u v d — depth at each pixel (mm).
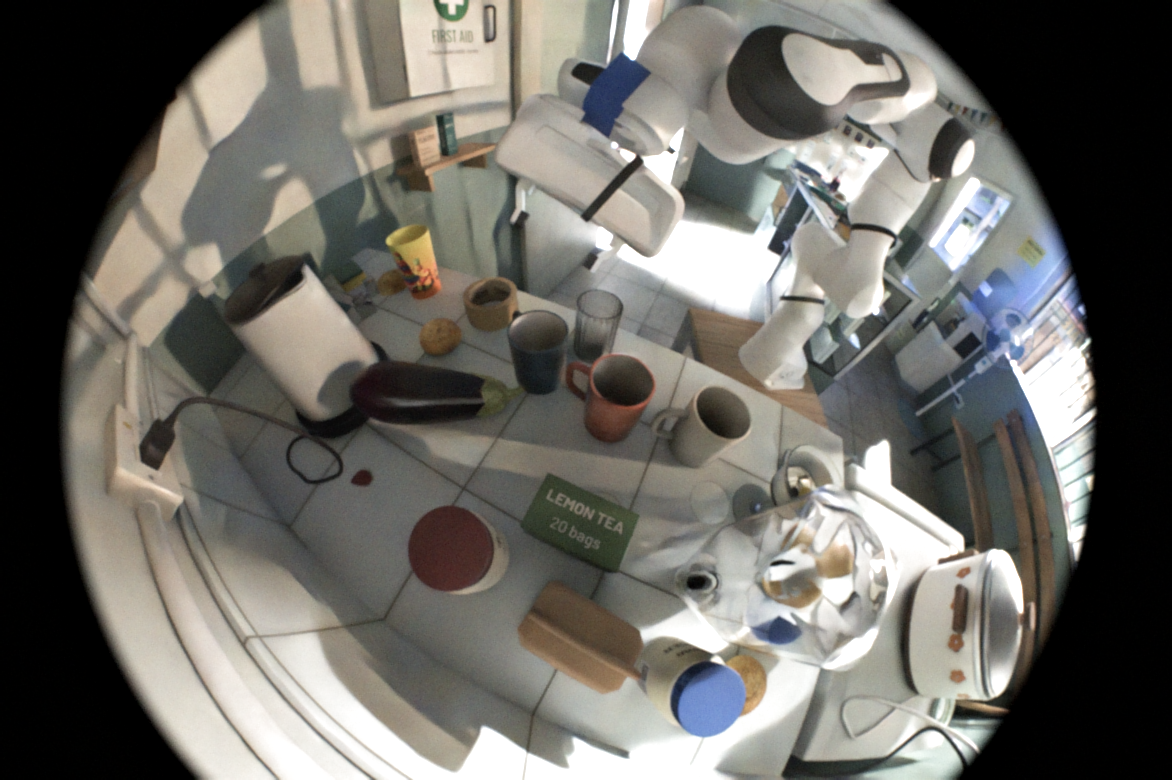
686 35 129
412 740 114
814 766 207
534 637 176
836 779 154
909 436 1517
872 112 135
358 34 226
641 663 242
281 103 220
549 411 410
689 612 293
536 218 1229
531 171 223
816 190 1196
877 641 257
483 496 344
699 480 376
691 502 360
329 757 69
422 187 623
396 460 354
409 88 366
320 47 190
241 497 232
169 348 250
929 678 166
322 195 434
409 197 656
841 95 96
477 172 822
